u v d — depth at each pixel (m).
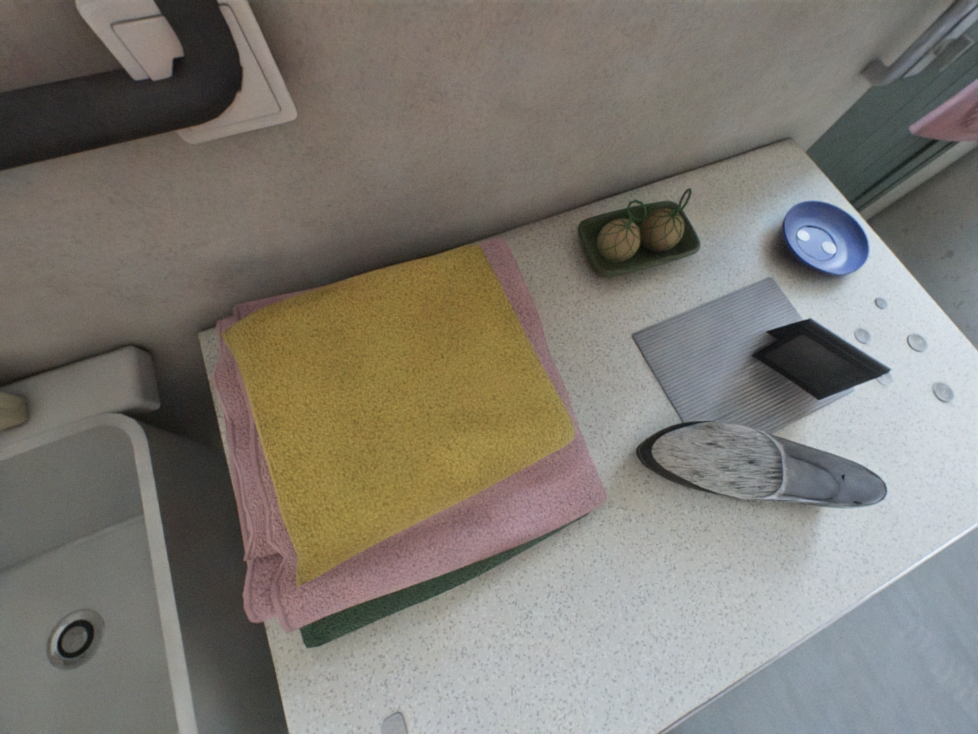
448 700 0.353
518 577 0.389
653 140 0.488
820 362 0.439
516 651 0.369
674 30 0.353
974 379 0.500
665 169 0.562
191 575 0.381
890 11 0.453
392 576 0.318
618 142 0.463
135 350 0.425
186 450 0.451
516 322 0.338
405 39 0.268
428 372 0.321
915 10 0.471
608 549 0.404
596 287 0.507
